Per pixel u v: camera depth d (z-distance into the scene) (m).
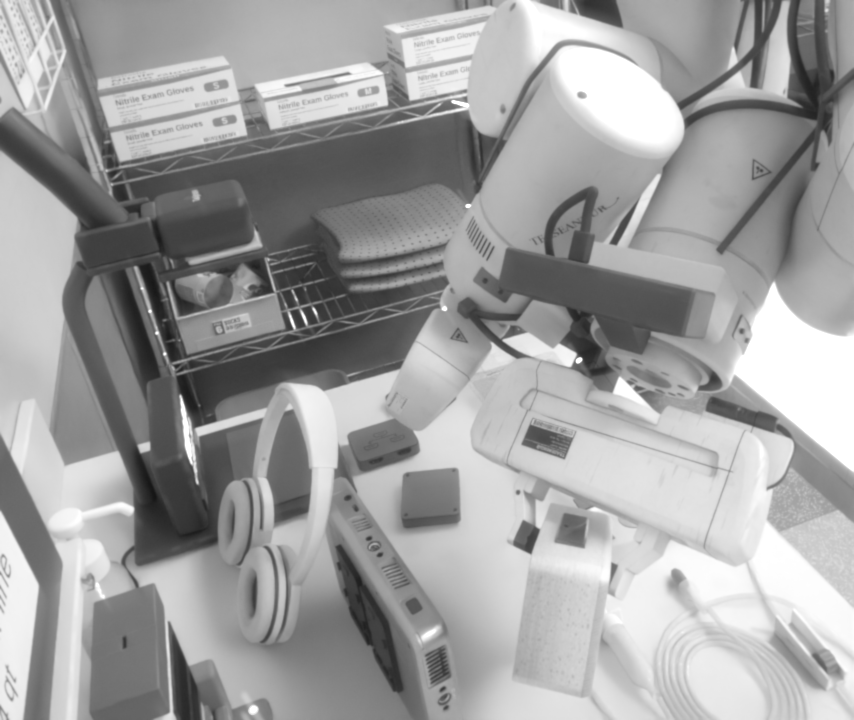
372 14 1.998
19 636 0.308
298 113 1.620
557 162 0.533
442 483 0.792
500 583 0.694
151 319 1.669
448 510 0.759
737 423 0.509
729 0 0.632
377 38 2.027
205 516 0.771
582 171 0.529
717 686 0.590
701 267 0.498
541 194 0.551
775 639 0.618
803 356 0.874
